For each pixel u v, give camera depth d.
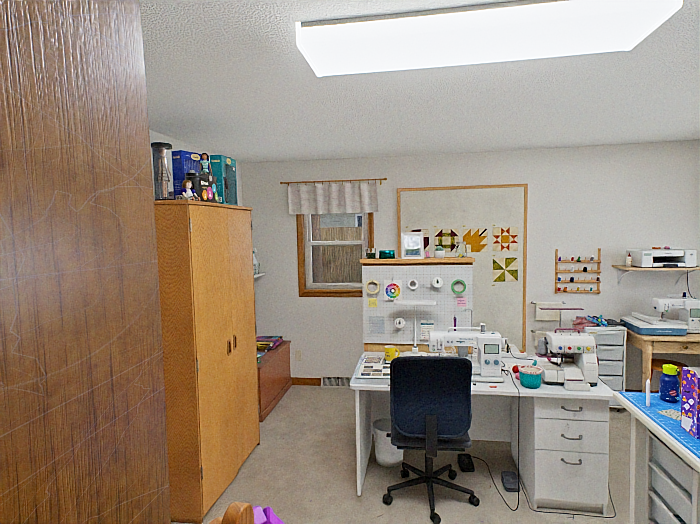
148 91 2.340
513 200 4.392
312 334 4.855
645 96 2.661
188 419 2.603
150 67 2.004
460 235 4.497
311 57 1.716
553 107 2.833
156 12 1.510
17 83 0.110
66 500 0.124
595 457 2.624
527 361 3.178
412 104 2.669
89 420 0.132
